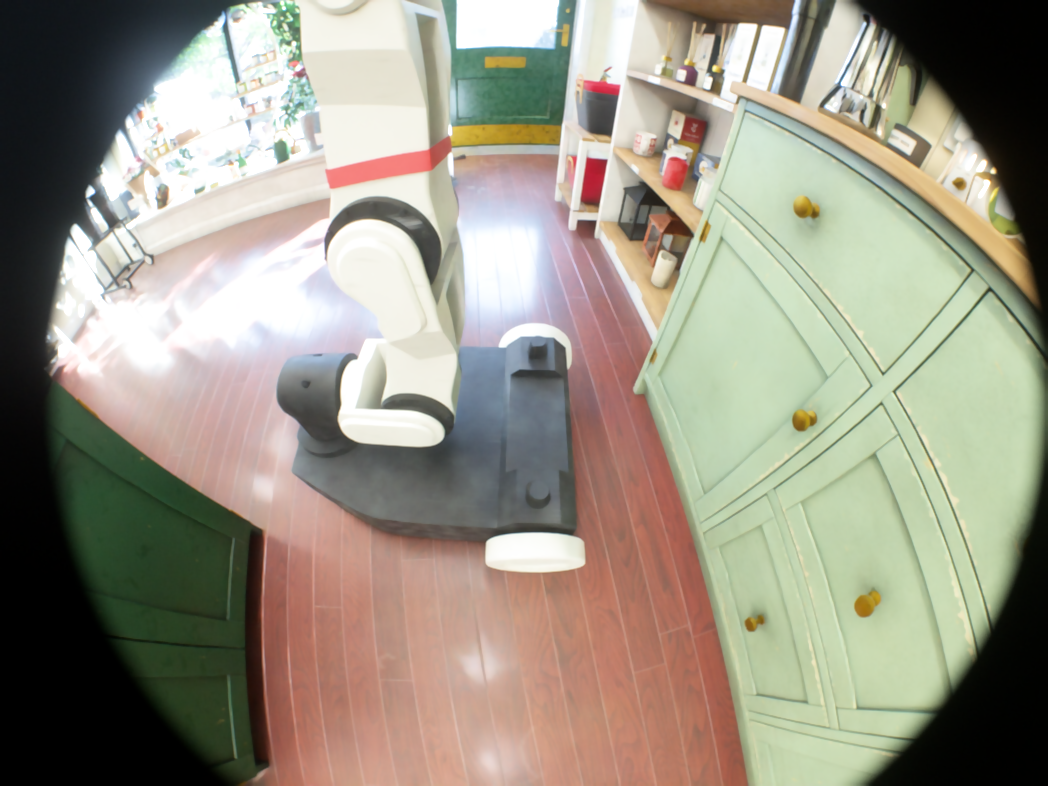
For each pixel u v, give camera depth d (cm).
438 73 26.4
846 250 30.8
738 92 37.3
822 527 38.9
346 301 122.1
